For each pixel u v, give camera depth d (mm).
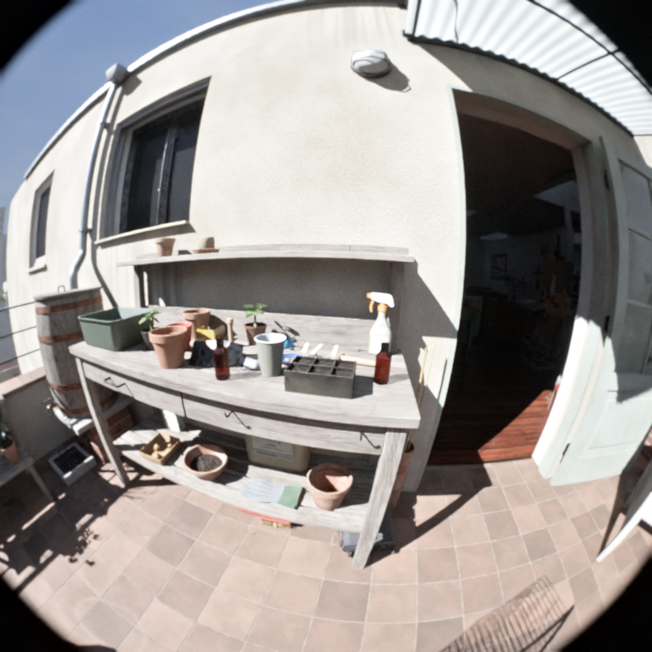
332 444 616
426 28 553
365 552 698
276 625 450
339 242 1006
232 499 848
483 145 1904
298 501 877
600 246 738
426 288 973
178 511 950
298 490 916
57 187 1354
